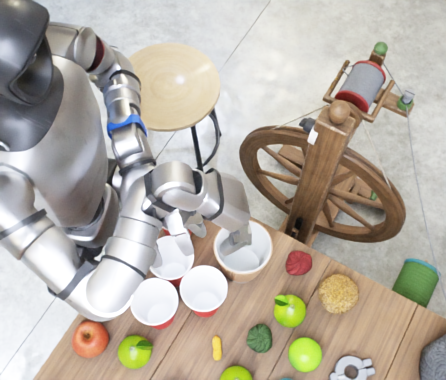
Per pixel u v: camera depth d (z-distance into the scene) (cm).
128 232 77.4
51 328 179.3
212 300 108.8
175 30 229.8
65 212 91.1
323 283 106.1
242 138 209.3
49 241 75.1
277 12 234.7
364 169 135.0
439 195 201.1
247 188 200.9
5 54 63.4
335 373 101.8
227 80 220.0
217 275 101.0
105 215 113.6
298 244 114.0
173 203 78.4
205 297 109.0
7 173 76.9
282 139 142.9
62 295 75.1
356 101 123.3
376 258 190.9
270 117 213.3
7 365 174.3
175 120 159.5
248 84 219.4
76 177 86.7
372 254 191.4
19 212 74.9
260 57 224.9
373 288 110.5
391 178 203.5
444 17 235.1
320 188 133.6
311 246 192.2
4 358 175.2
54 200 85.5
